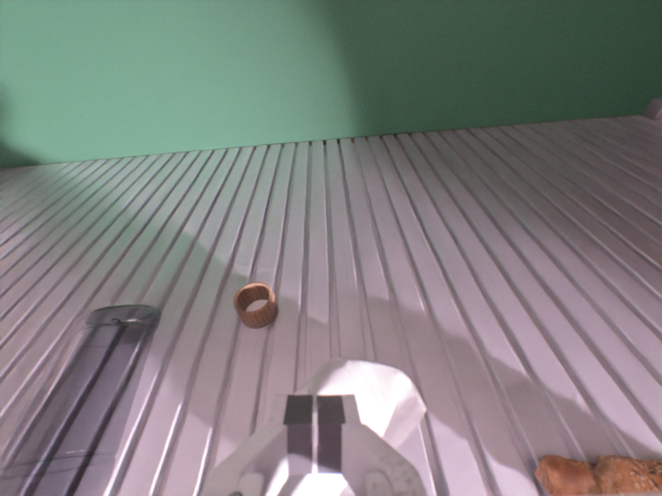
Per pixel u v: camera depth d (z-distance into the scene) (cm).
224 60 54.2
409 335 27.1
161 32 50.9
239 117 62.0
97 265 38.6
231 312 30.8
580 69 55.9
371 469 7.0
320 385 11.7
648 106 60.4
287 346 27.3
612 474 16.0
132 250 40.5
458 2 48.4
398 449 20.4
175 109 60.5
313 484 14.7
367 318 30.2
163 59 53.9
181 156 65.4
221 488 6.0
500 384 23.2
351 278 33.1
